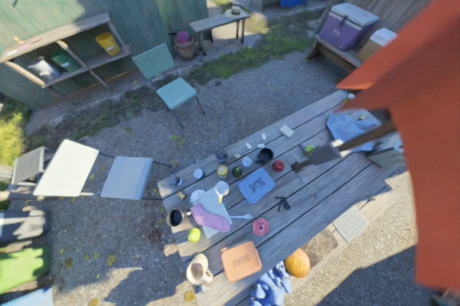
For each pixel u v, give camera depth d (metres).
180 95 1.452
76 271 1.156
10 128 1.867
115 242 1.255
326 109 0.938
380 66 0.280
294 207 0.677
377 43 1.476
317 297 1.038
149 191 1.454
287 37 2.685
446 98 0.158
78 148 0.887
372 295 1.017
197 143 1.688
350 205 0.670
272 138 0.851
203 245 0.621
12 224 1.055
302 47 2.510
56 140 1.784
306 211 0.668
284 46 2.532
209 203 0.699
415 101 0.190
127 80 2.261
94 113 1.958
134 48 2.079
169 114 1.902
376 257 1.128
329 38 1.855
